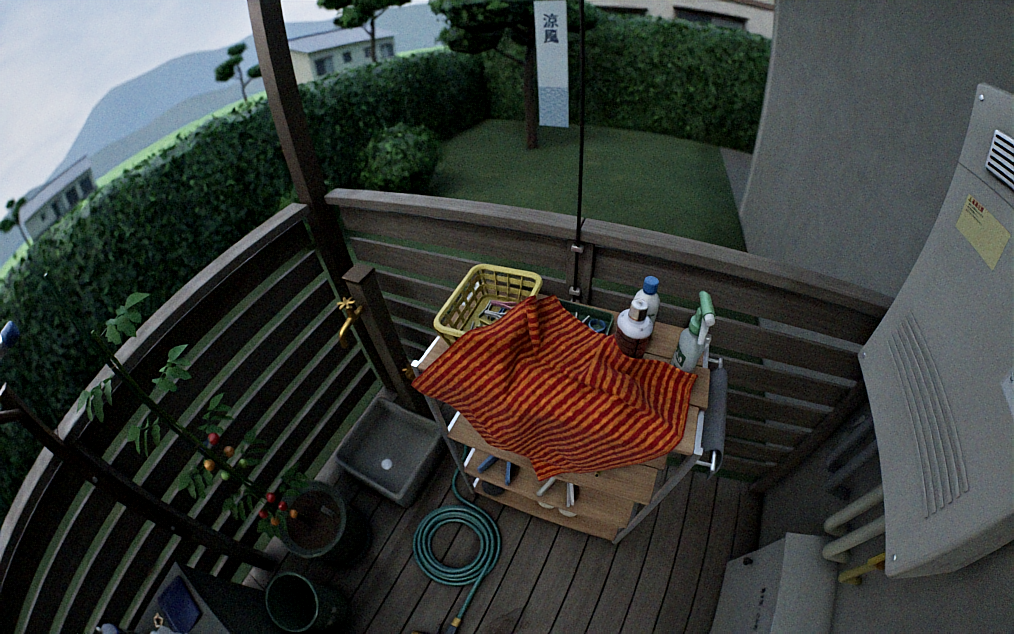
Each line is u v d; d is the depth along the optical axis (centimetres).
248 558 91.1
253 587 93.3
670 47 397.9
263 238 89.9
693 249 70.0
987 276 18.9
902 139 58.7
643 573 103.3
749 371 86.4
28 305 79.7
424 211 92.5
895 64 53.2
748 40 342.9
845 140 97.8
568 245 83.6
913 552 19.4
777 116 190.2
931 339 31.3
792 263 153.6
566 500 105.4
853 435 59.2
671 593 95.1
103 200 132.1
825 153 118.3
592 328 78.6
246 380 98.3
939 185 44.0
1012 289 13.6
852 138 91.7
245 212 252.1
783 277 62.1
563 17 36.5
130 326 40.1
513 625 92.8
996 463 11.1
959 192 24.6
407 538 119.3
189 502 74.7
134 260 163.2
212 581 65.4
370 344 150.3
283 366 113.4
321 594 82.5
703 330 57.3
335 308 134.2
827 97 110.5
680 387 66.7
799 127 150.3
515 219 82.8
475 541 118.8
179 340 73.3
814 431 86.5
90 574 30.2
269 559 101.4
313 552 91.4
